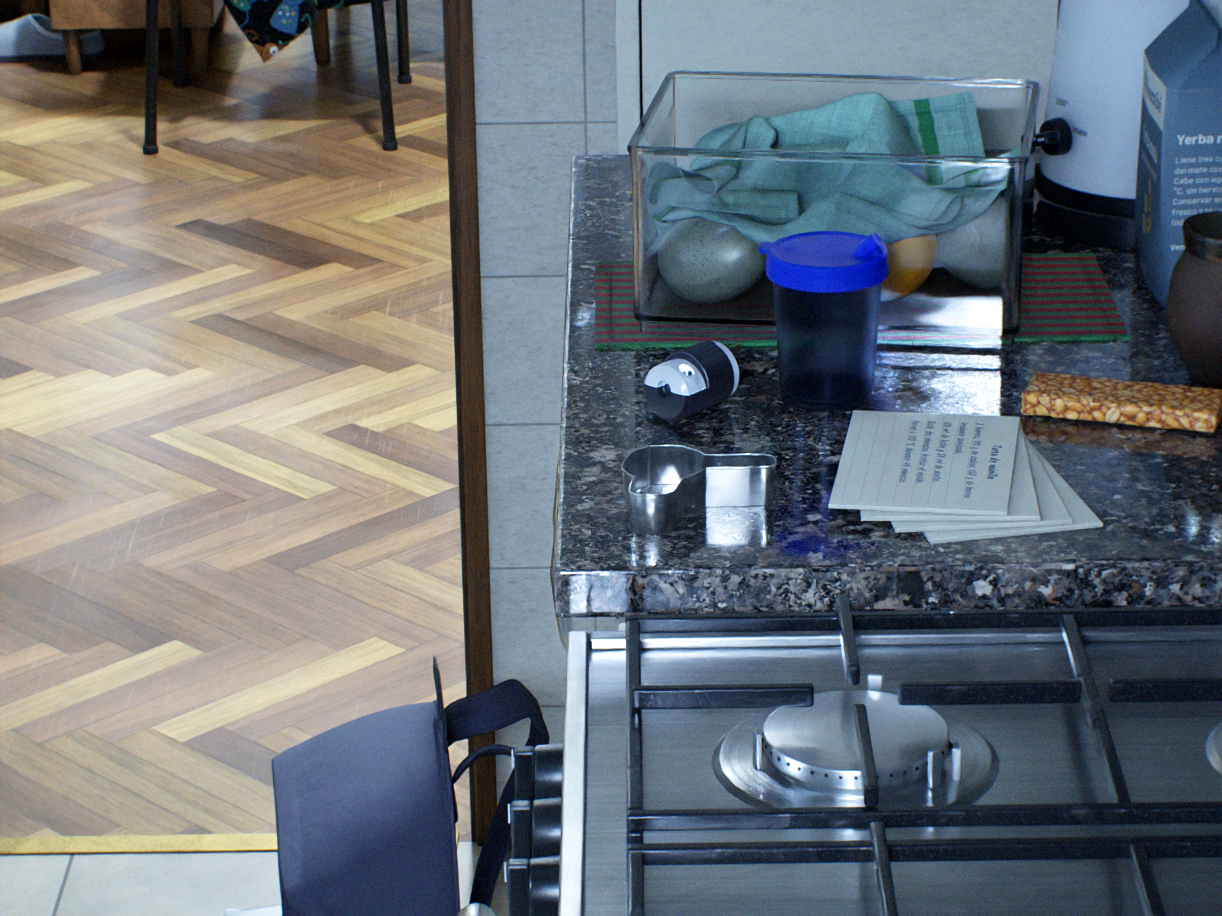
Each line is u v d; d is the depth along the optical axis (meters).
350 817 2.724
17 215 5.559
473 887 2.978
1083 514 1.931
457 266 3.292
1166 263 2.245
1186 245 2.107
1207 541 1.898
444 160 5.810
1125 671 1.834
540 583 3.424
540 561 3.415
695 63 2.595
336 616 4.061
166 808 3.609
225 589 4.141
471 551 3.398
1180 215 2.234
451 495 4.409
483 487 3.373
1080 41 2.376
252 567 4.202
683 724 1.783
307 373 4.843
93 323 5.057
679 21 2.583
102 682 3.901
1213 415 2.042
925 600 1.884
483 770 3.485
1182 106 2.206
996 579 1.879
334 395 4.758
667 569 1.878
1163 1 2.337
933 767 1.697
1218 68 2.200
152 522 4.341
